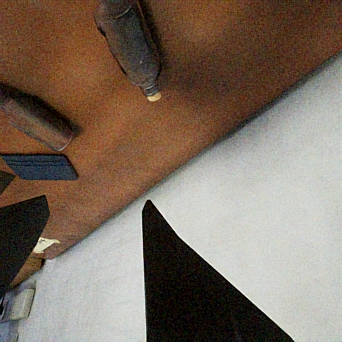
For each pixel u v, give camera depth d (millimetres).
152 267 63
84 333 627
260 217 321
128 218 626
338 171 262
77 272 803
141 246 534
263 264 298
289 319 256
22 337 1117
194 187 449
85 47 293
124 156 458
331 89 296
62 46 293
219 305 51
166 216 493
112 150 445
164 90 337
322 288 241
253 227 324
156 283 57
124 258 579
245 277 312
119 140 423
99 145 435
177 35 277
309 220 270
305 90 324
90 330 606
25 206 104
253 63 300
